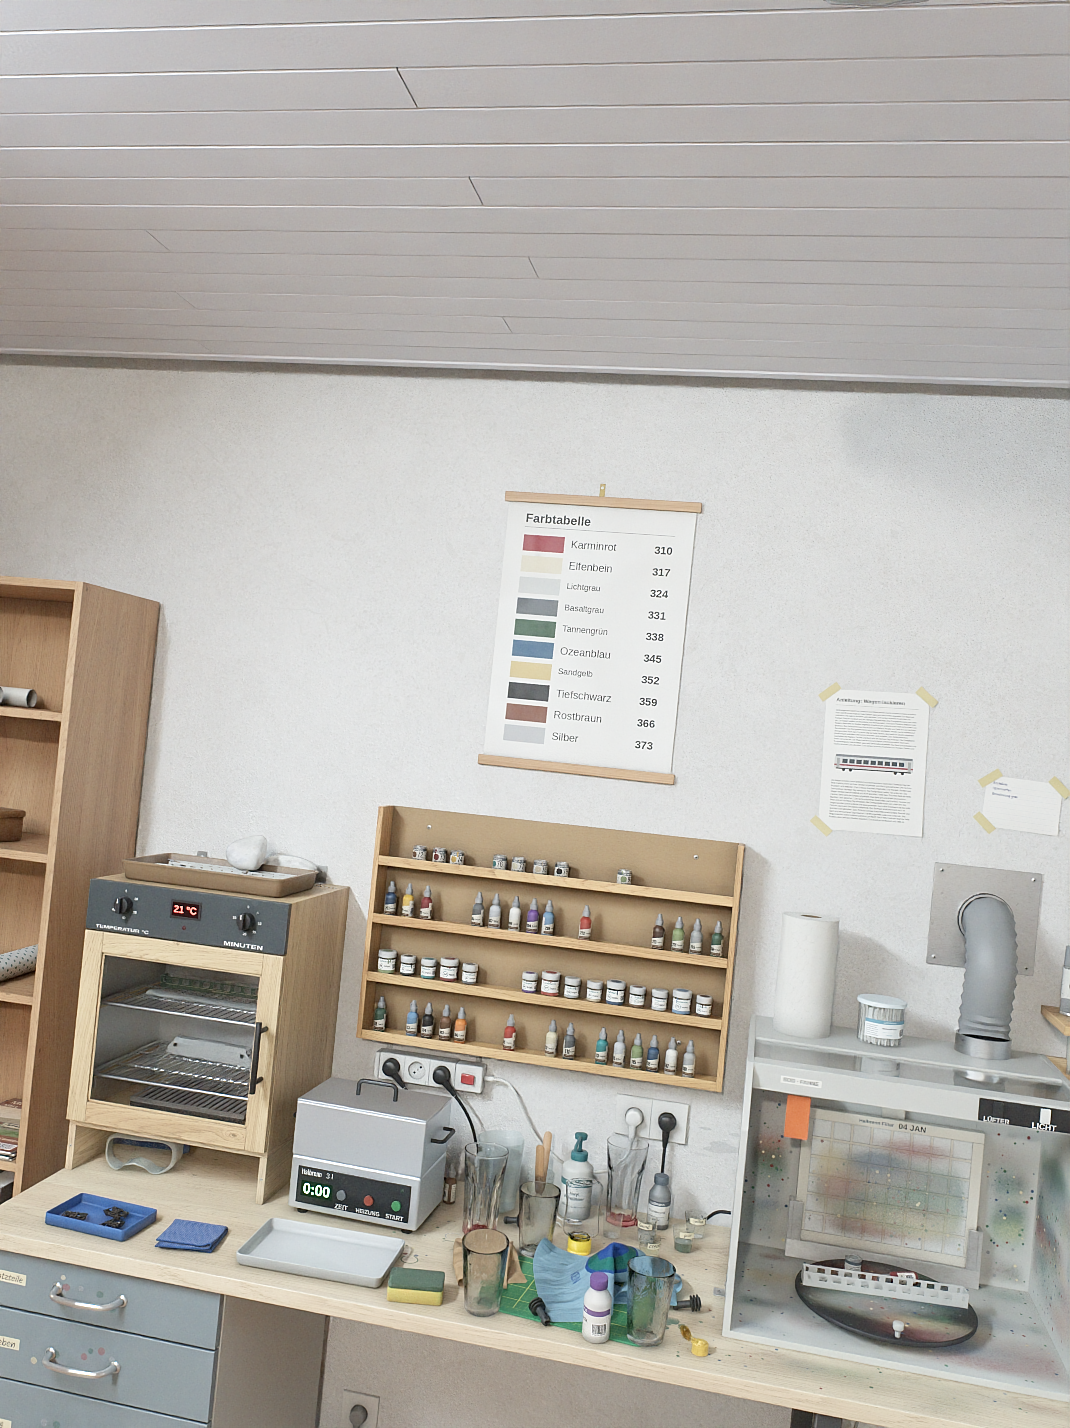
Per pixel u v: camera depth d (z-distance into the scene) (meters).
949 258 1.832
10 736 2.864
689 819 2.563
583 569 2.624
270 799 2.753
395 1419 2.642
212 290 2.279
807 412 2.545
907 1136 2.306
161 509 2.833
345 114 1.573
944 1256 2.283
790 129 1.505
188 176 1.799
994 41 1.287
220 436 2.810
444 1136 2.416
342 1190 2.314
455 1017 2.641
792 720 2.528
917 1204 2.296
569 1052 2.540
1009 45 1.291
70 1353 2.118
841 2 1.052
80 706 2.528
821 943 2.309
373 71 1.462
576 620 2.623
